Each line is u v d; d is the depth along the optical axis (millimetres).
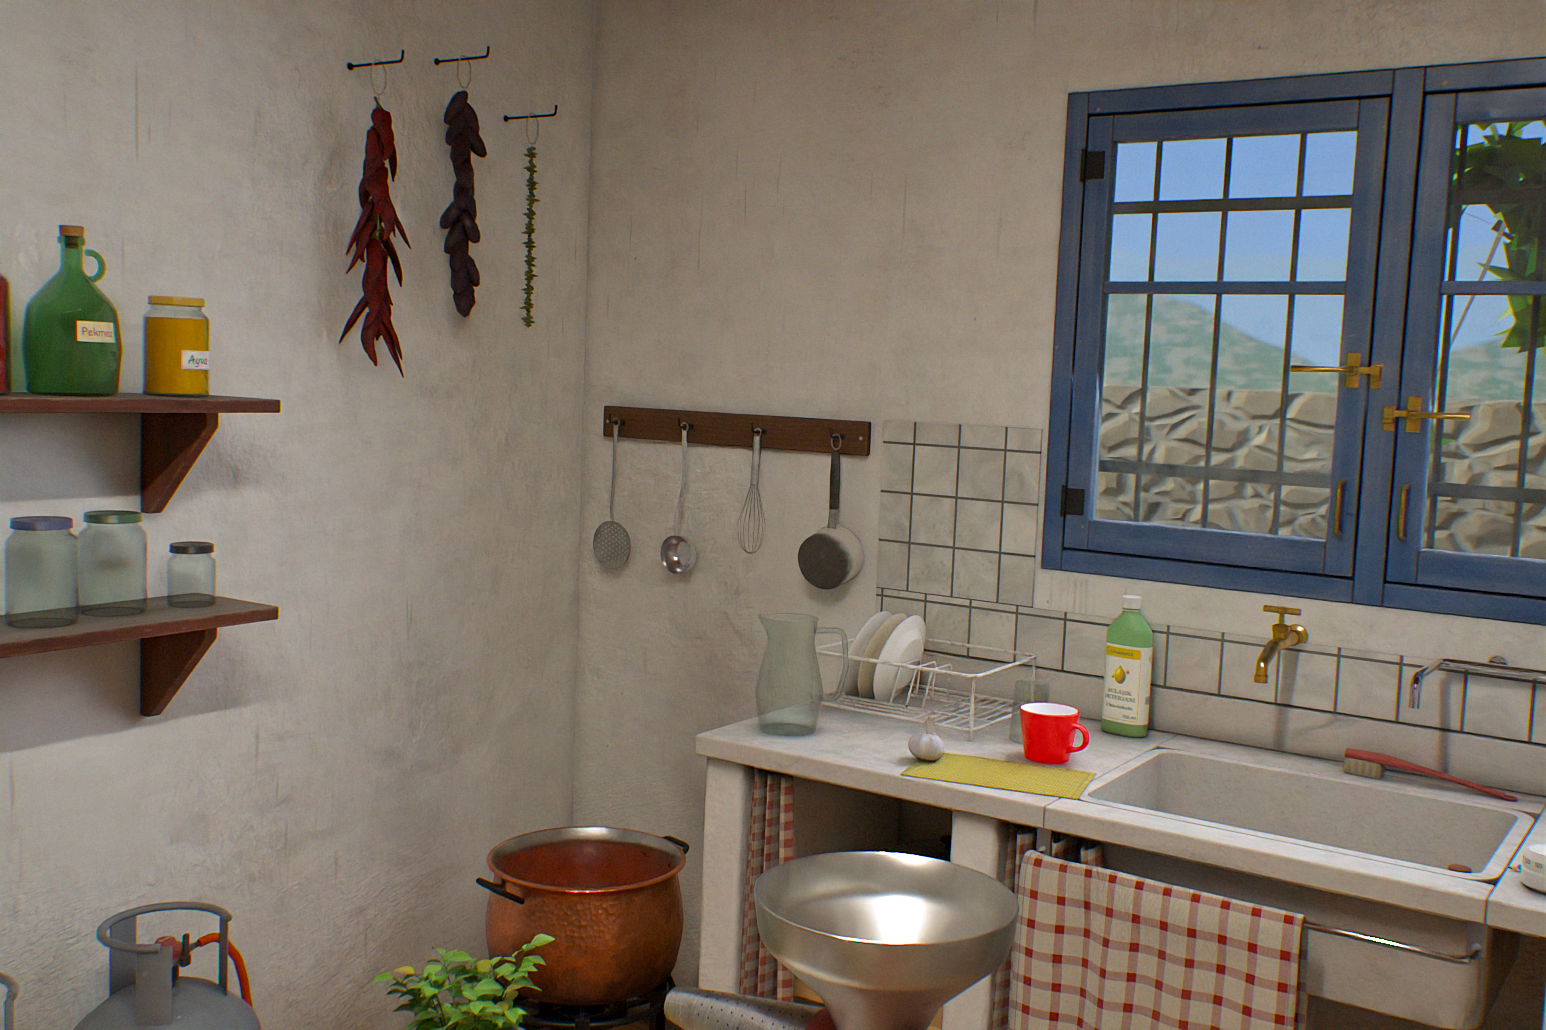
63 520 2331
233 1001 2534
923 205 3030
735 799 2632
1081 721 2856
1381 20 2547
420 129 3056
